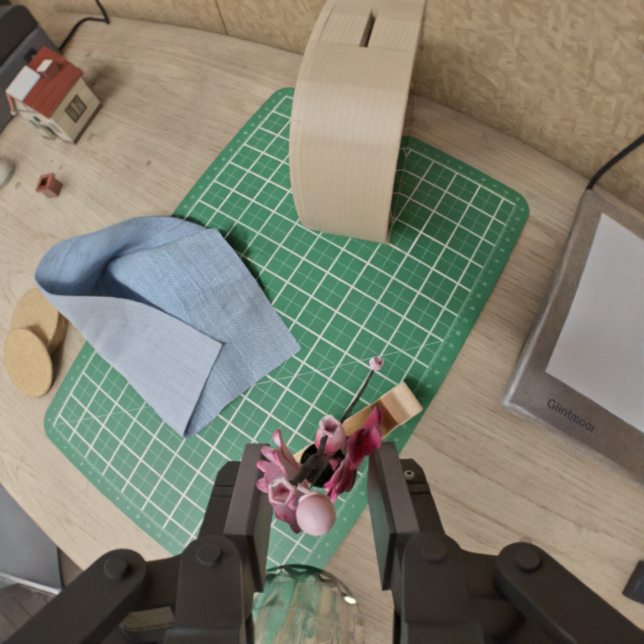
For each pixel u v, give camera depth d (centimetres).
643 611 25.6
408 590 6.4
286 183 37.6
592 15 21.0
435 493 30.5
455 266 34.4
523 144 37.2
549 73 28.2
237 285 34.6
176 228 35.6
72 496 32.5
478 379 32.3
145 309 33.8
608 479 29.2
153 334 34.4
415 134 38.2
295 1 34.8
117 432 33.3
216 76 42.5
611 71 24.1
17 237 39.9
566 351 29.9
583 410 28.8
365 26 19.5
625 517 28.2
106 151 41.3
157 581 6.9
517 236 34.6
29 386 34.5
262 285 35.4
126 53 45.7
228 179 38.3
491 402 31.8
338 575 29.5
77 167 41.3
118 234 32.6
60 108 37.5
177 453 32.5
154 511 31.5
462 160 37.1
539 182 36.0
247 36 43.4
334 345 33.7
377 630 28.1
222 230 37.0
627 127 27.6
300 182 22.9
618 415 28.3
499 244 34.6
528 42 26.6
